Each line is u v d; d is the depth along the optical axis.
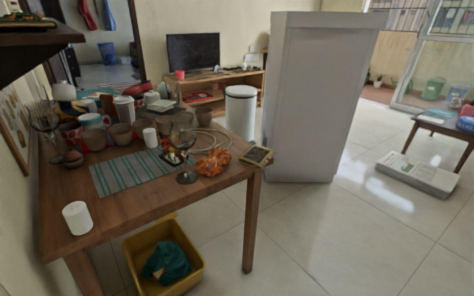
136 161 0.878
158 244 1.254
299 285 1.237
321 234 1.528
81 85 4.439
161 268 1.202
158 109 1.203
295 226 1.582
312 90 1.573
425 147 2.577
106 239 0.665
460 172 2.175
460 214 1.712
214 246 1.433
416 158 2.373
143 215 0.657
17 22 0.501
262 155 0.897
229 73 3.078
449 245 1.478
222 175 0.817
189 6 2.772
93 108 1.240
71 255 0.607
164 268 1.211
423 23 3.069
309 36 1.406
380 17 1.332
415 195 1.881
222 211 1.689
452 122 2.121
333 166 1.886
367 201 1.808
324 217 1.657
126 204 0.685
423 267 1.344
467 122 1.947
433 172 2.019
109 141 1.005
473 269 1.342
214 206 1.730
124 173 0.811
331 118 1.676
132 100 1.102
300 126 1.706
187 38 2.767
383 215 1.684
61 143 0.990
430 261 1.378
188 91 3.205
